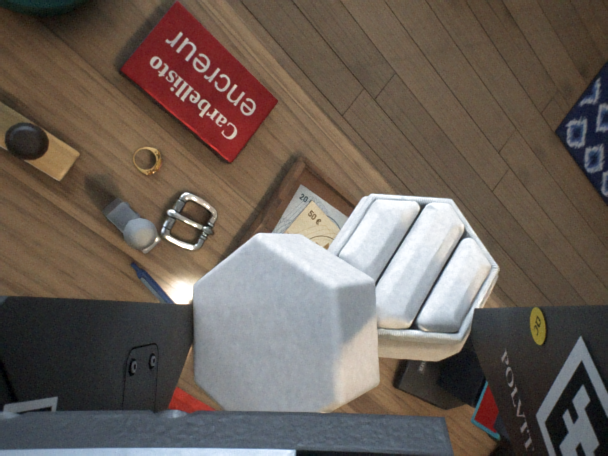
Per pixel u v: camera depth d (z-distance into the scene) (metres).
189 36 0.407
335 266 0.145
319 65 1.480
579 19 1.900
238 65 0.427
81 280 0.412
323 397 0.131
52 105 0.386
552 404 0.101
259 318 0.143
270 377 0.140
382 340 0.159
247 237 0.456
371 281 0.148
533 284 2.008
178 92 0.409
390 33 1.568
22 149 0.328
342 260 0.155
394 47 1.582
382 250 0.160
